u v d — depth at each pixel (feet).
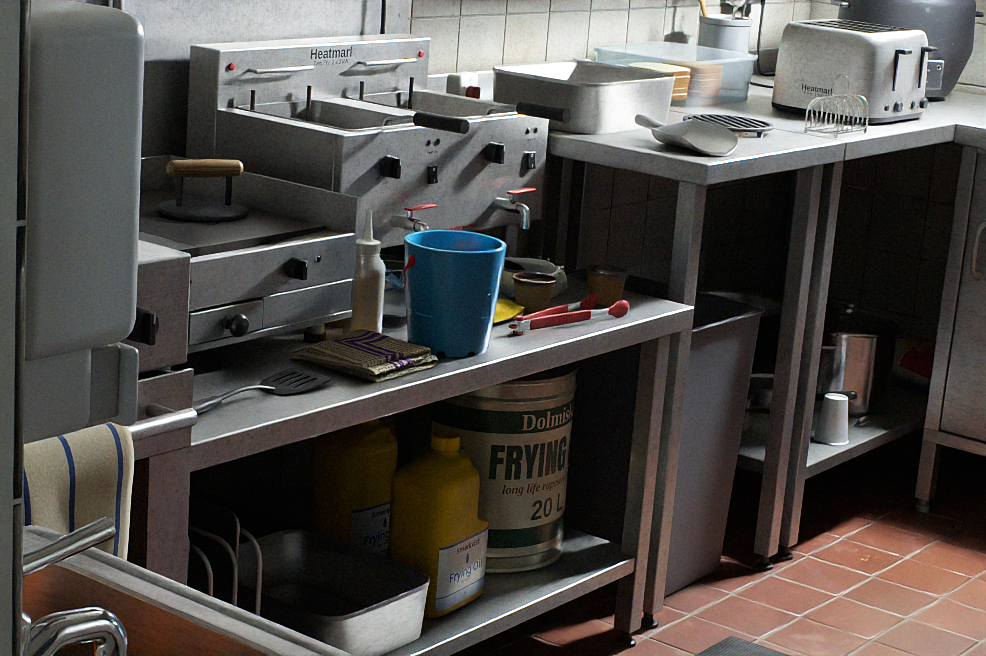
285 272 9.361
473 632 10.305
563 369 11.113
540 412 10.900
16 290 3.293
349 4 11.828
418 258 9.635
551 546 11.242
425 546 10.281
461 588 10.503
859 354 14.414
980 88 15.662
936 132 13.512
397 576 10.290
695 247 11.399
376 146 10.329
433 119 10.260
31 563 3.795
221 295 9.041
